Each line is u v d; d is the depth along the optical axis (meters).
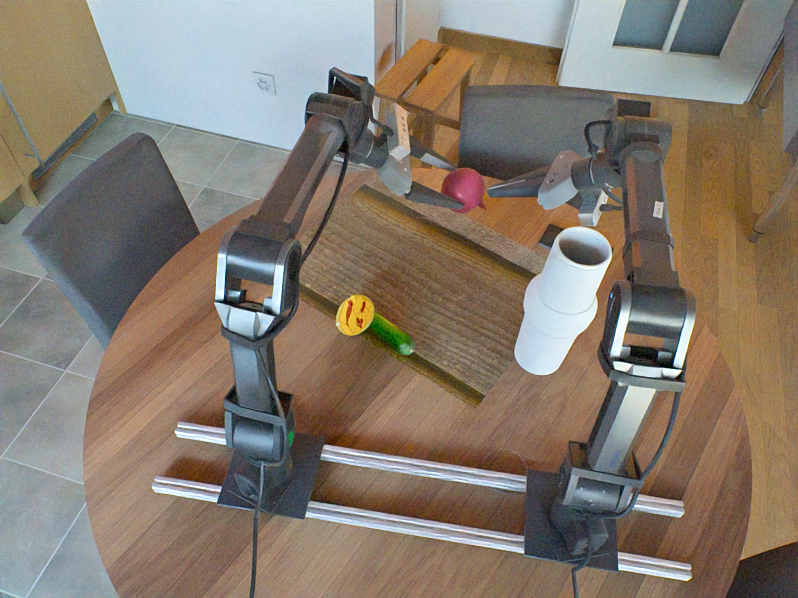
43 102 2.361
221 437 1.051
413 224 1.394
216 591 0.925
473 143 1.621
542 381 1.161
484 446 1.079
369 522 0.973
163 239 1.494
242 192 2.551
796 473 1.887
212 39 2.413
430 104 2.107
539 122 1.581
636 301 0.709
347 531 0.984
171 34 2.452
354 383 1.146
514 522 1.001
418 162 2.699
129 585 0.927
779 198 2.285
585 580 0.951
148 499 1.005
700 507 1.026
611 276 1.323
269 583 0.934
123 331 1.199
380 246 1.351
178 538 0.970
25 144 2.328
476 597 0.932
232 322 0.751
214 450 1.059
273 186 0.797
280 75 2.447
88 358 2.052
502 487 1.027
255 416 0.852
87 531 1.719
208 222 2.443
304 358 1.175
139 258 1.438
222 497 0.983
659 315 0.707
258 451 0.895
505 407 1.126
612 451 0.801
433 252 1.345
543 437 1.093
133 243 1.415
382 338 1.182
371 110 0.961
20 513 1.743
